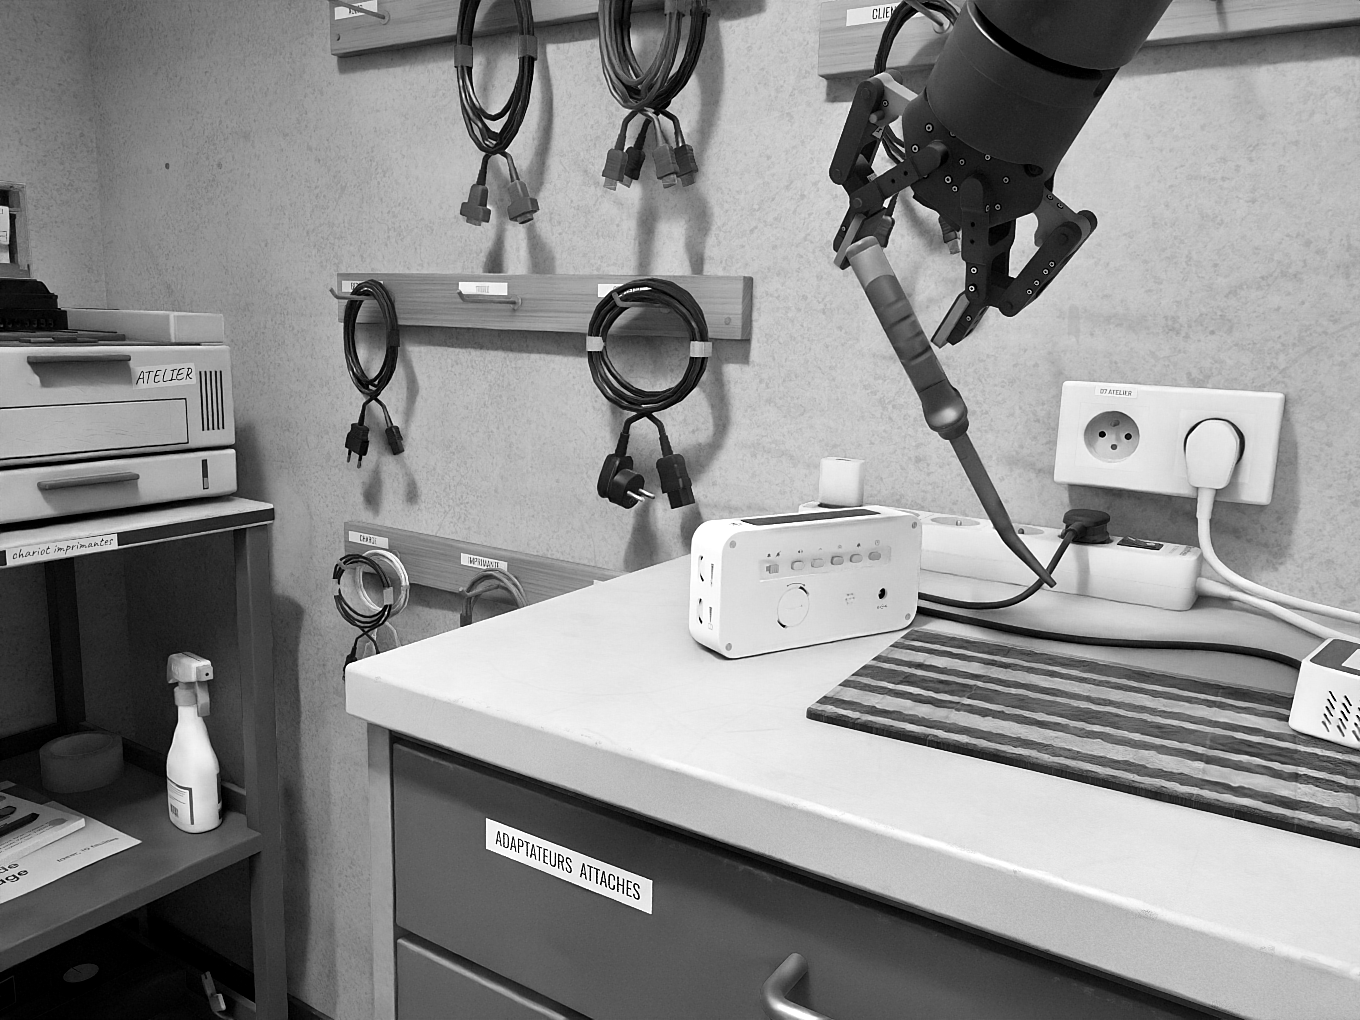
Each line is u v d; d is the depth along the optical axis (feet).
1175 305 2.641
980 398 2.939
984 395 2.932
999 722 1.746
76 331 3.910
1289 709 1.847
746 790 1.516
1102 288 2.729
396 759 1.997
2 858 4.005
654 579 2.671
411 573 4.198
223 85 4.536
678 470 3.291
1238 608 2.563
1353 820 1.433
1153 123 2.613
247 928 5.320
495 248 3.827
